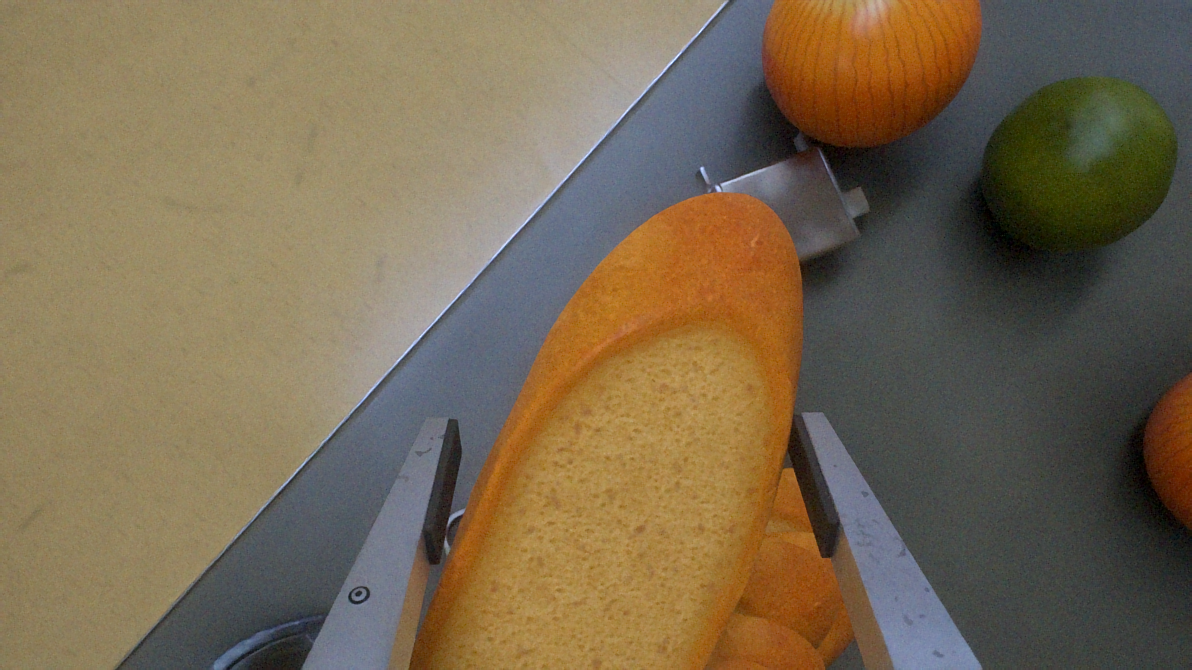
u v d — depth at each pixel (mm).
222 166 1112
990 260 357
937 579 337
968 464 344
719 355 159
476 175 1140
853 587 137
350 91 1140
